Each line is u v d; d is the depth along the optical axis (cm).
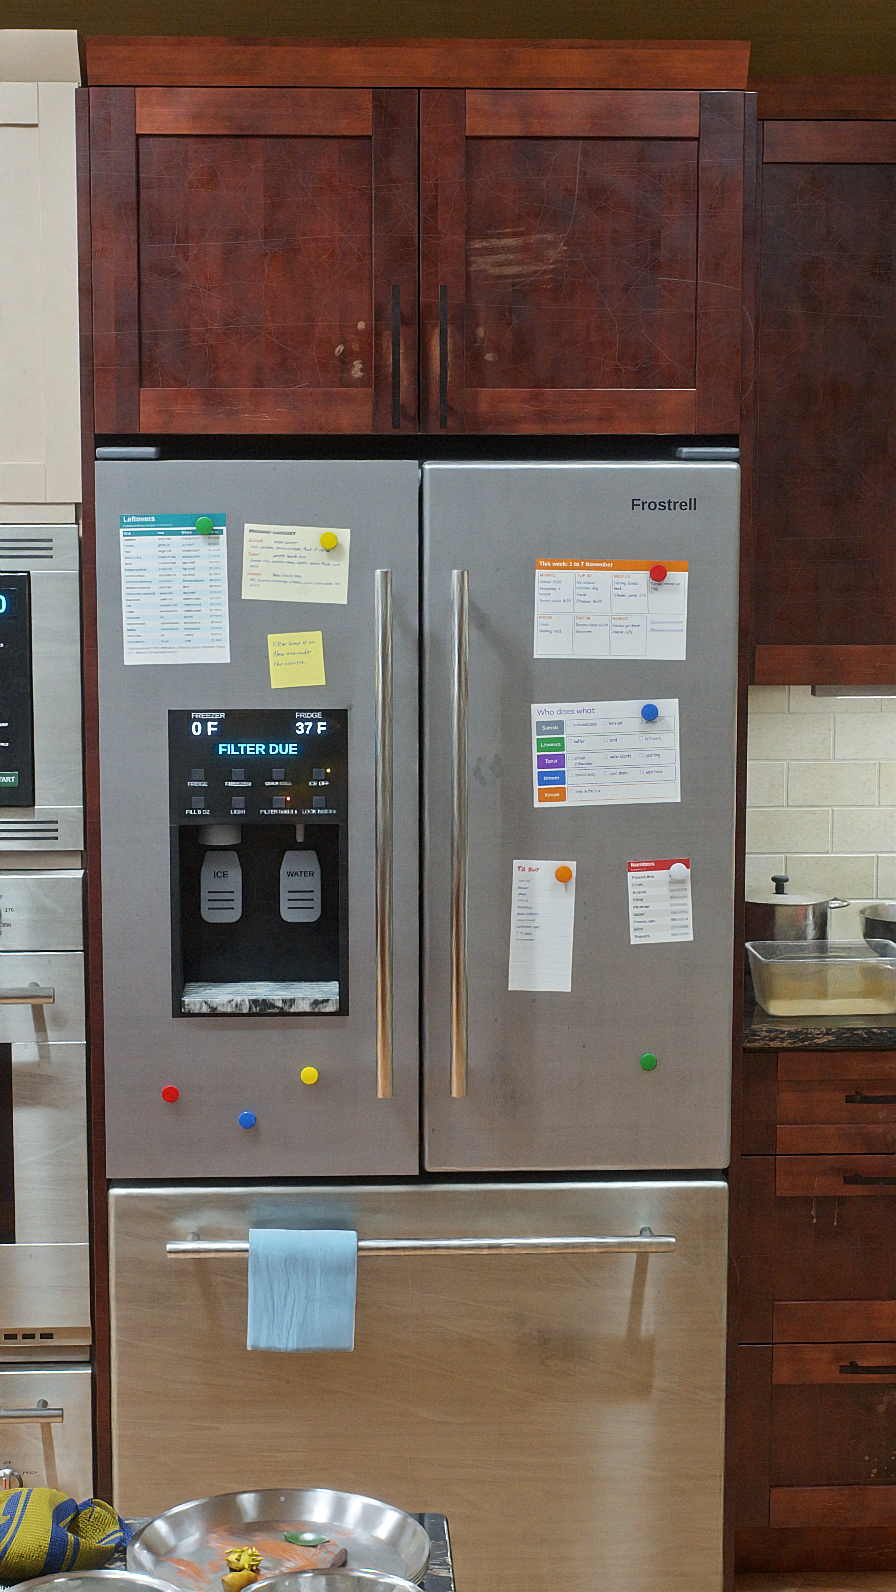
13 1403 414.7
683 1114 399.9
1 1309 411.9
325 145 384.5
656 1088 399.2
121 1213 398.2
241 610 387.1
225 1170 398.0
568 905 394.9
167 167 383.9
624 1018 397.6
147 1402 402.2
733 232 387.8
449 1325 402.7
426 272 386.7
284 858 402.0
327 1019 395.6
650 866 394.7
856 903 475.5
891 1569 438.3
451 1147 399.0
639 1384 405.2
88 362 388.8
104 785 389.6
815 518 434.2
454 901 387.4
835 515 434.3
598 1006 397.2
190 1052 395.4
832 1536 437.1
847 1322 422.4
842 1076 417.1
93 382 389.4
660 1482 407.4
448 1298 402.1
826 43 455.9
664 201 387.6
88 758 396.5
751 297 391.8
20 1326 412.4
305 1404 403.3
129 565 385.5
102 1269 406.9
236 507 385.1
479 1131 398.9
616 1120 399.6
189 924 404.3
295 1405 403.3
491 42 379.5
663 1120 399.9
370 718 390.0
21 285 396.7
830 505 434.0
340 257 386.6
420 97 383.4
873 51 456.5
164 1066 395.5
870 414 432.3
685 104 385.1
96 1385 420.7
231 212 385.1
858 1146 418.7
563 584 388.6
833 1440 425.7
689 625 390.2
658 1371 405.1
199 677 388.1
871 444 433.0
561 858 394.0
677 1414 406.1
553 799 392.7
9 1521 219.5
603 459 395.1
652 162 386.8
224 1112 396.8
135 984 393.7
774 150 425.3
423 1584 217.9
